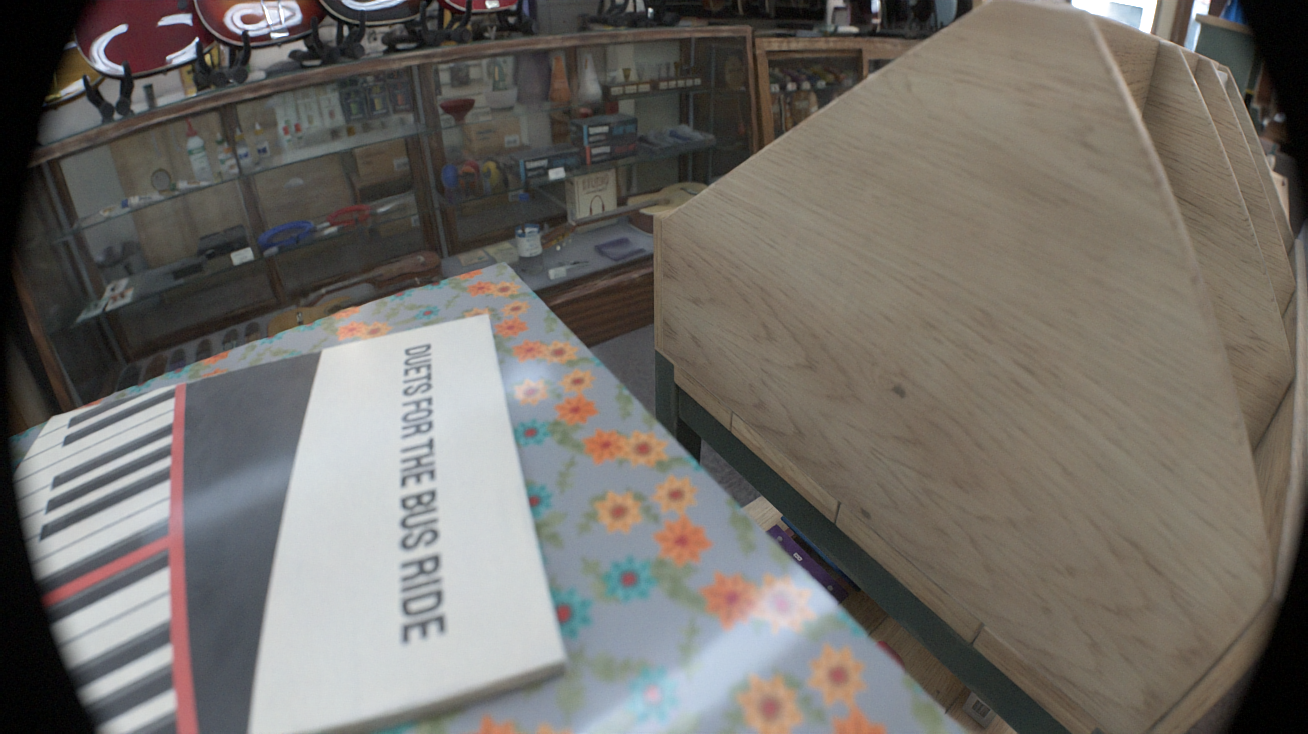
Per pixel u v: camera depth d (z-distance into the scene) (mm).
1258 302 306
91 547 186
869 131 288
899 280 301
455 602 184
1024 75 211
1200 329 177
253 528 205
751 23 2499
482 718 160
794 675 172
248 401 273
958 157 250
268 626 170
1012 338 253
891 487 349
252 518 209
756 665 175
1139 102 329
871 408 346
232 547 196
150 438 246
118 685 142
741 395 463
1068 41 190
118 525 198
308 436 252
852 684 168
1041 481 257
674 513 229
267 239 1546
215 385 285
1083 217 208
